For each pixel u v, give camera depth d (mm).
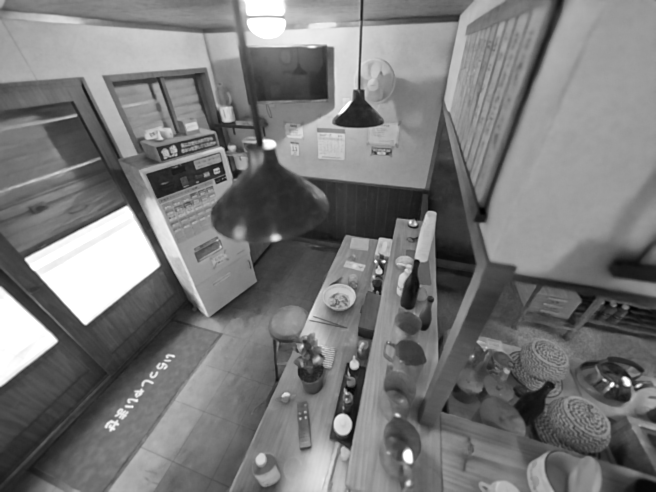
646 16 283
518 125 470
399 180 2728
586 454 1052
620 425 1044
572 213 413
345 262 2019
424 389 1039
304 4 1313
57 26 1514
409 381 938
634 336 2365
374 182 2821
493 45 676
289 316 1942
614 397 1173
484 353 1186
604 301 2259
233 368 2188
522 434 1001
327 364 1354
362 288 1795
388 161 2650
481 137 657
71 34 1578
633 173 362
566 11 364
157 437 1804
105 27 1735
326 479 964
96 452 1737
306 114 2625
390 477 827
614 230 409
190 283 2334
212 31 2442
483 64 759
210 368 2191
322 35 2215
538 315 2364
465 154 808
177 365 2210
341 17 1848
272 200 492
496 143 519
